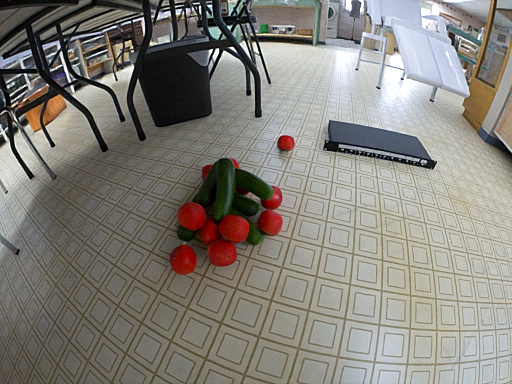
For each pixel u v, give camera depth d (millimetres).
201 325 340
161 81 736
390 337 306
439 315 315
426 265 407
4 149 1054
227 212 451
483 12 2282
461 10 3128
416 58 935
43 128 774
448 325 293
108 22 1204
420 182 619
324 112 977
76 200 565
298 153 721
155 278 403
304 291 392
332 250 457
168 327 331
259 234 448
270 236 487
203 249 461
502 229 446
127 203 558
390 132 775
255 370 284
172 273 415
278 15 3364
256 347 315
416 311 334
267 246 468
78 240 454
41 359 201
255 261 442
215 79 1433
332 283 401
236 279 412
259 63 1830
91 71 2304
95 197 575
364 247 458
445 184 613
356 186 604
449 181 625
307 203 559
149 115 1012
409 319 325
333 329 333
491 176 659
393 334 309
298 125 870
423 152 680
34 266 368
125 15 1210
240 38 3409
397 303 354
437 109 1215
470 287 342
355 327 331
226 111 982
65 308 313
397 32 965
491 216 493
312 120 908
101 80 2198
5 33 211
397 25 956
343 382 259
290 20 3379
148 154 737
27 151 903
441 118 1087
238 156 710
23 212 510
